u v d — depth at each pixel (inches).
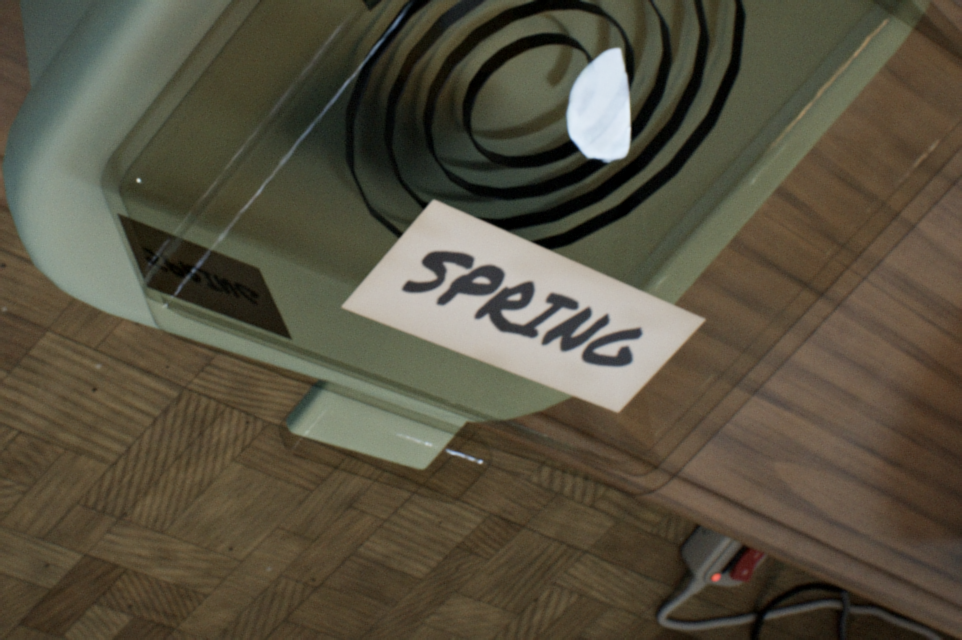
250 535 57.48
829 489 16.95
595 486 61.49
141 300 9.30
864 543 17.66
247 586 58.83
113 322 50.75
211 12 8.45
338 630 61.58
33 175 8.72
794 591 65.84
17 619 56.37
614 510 62.56
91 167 8.73
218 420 54.17
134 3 8.41
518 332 8.81
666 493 16.22
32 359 50.59
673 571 65.70
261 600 59.44
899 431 16.79
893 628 72.85
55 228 8.88
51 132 8.63
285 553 58.48
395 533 59.61
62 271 9.06
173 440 54.06
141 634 58.57
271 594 59.42
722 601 67.80
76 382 51.58
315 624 61.01
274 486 56.54
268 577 58.90
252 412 54.42
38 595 56.05
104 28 8.52
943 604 18.86
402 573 60.90
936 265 15.59
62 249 8.96
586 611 65.41
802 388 15.96
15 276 48.78
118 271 9.15
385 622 62.12
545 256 8.58
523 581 63.23
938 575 18.43
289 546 58.35
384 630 62.36
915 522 17.74
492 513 60.58
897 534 17.75
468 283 8.52
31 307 49.54
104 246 9.03
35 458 52.74
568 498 61.39
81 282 9.12
